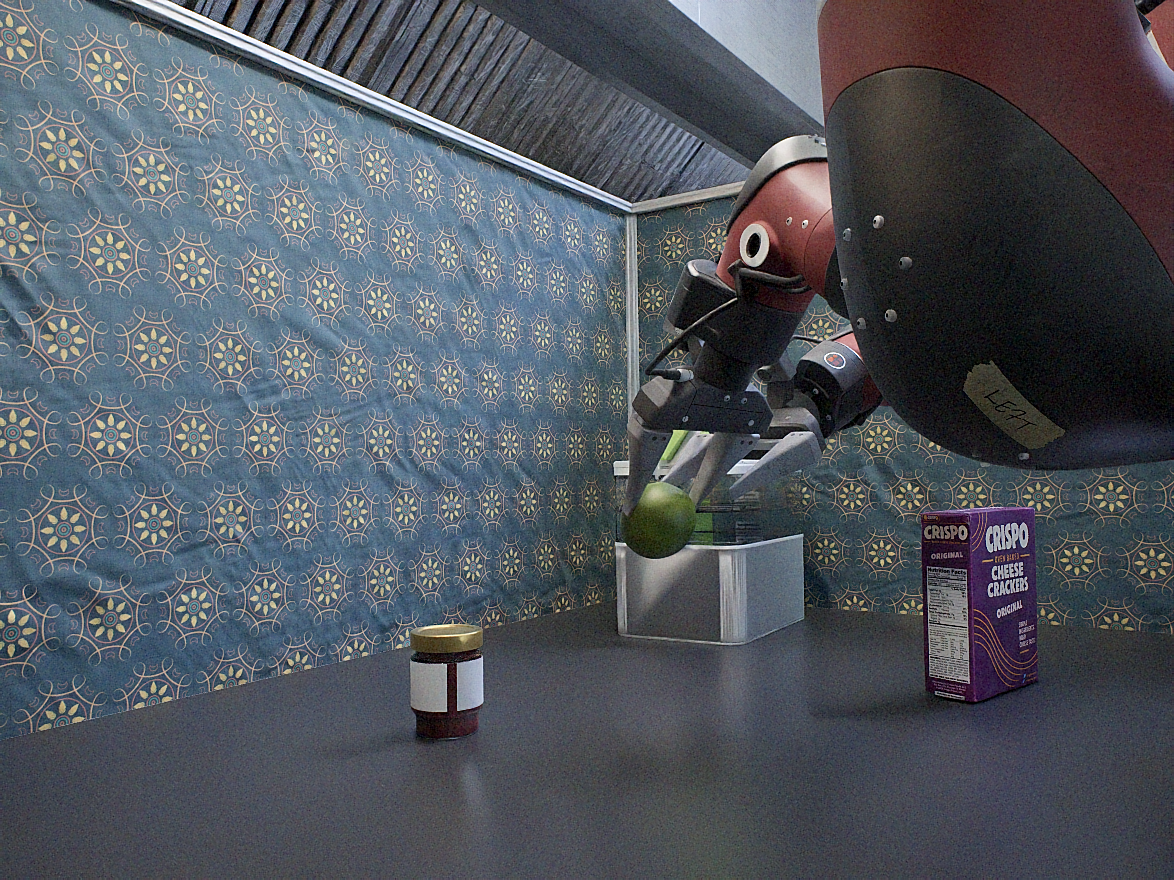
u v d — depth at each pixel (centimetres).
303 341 133.9
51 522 105.0
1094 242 29.9
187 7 212.0
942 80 31.9
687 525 89.4
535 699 112.4
